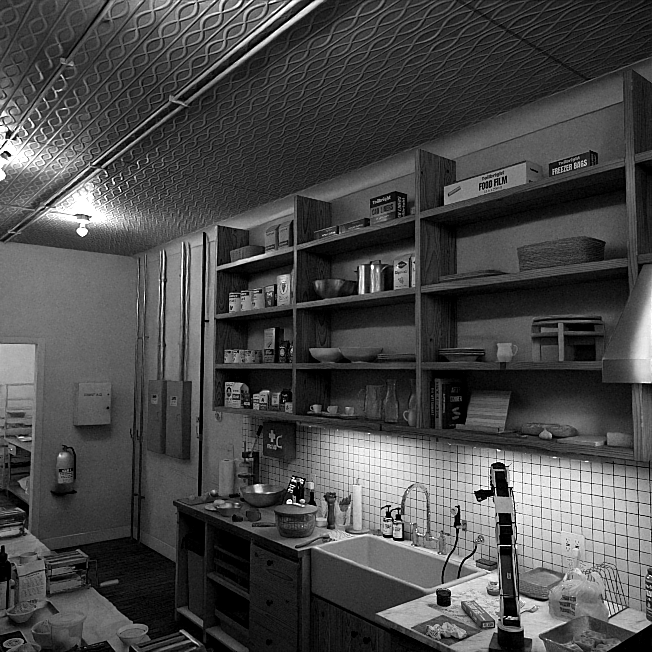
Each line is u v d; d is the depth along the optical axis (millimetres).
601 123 2792
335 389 4195
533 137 3068
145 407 6798
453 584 2855
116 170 4007
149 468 6633
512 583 2307
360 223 3742
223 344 4993
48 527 6391
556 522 2874
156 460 6498
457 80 2739
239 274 5124
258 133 3366
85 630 2354
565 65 2599
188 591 4586
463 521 3293
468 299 3341
